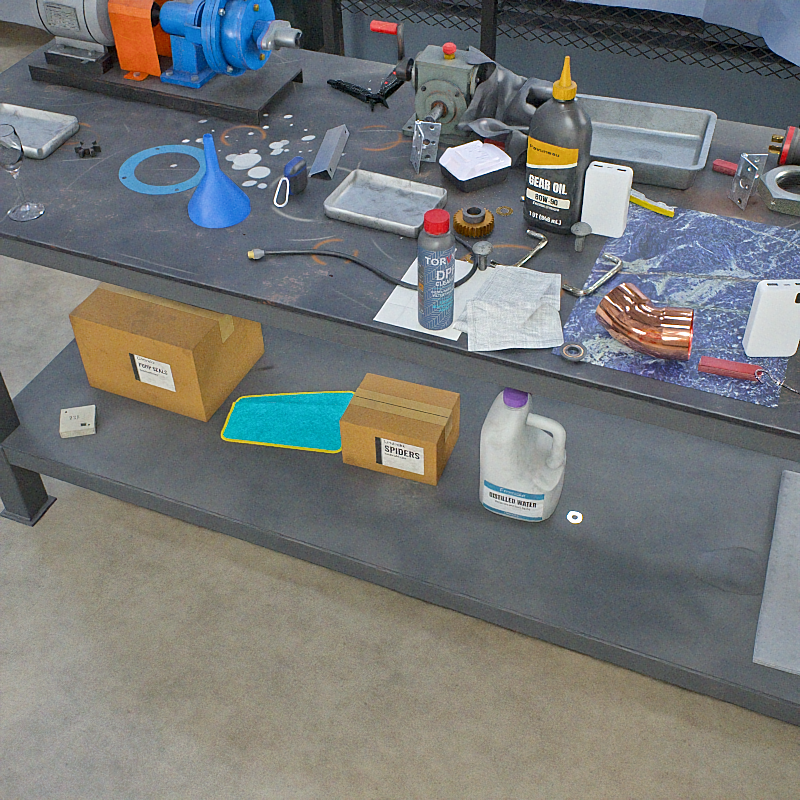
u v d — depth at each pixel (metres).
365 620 2.147
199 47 1.953
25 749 1.959
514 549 1.955
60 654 2.106
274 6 3.833
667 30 3.377
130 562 2.271
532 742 1.943
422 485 2.078
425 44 3.633
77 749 1.955
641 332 1.376
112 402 2.275
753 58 3.240
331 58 2.098
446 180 1.755
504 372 1.491
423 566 1.931
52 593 2.216
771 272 1.546
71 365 2.368
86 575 2.249
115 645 2.118
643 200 1.676
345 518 2.020
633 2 3.042
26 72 2.078
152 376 2.195
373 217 1.637
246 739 1.961
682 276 1.544
